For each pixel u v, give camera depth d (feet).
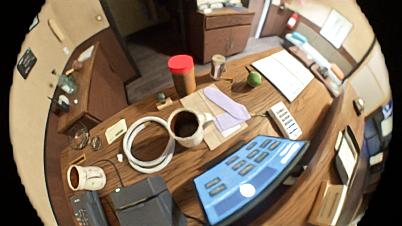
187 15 4.182
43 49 0.861
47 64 1.115
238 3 4.241
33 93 0.708
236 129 1.305
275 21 6.713
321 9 3.292
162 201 0.724
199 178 0.967
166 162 1.115
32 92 0.677
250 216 0.749
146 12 6.165
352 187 2.191
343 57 3.744
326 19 3.476
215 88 1.578
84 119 1.646
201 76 1.705
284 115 1.278
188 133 1.279
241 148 1.120
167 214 0.647
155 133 1.308
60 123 1.361
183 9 3.840
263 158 0.778
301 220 0.377
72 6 1.221
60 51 1.612
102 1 1.898
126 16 6.638
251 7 5.221
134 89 5.404
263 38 7.982
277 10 5.672
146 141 1.263
